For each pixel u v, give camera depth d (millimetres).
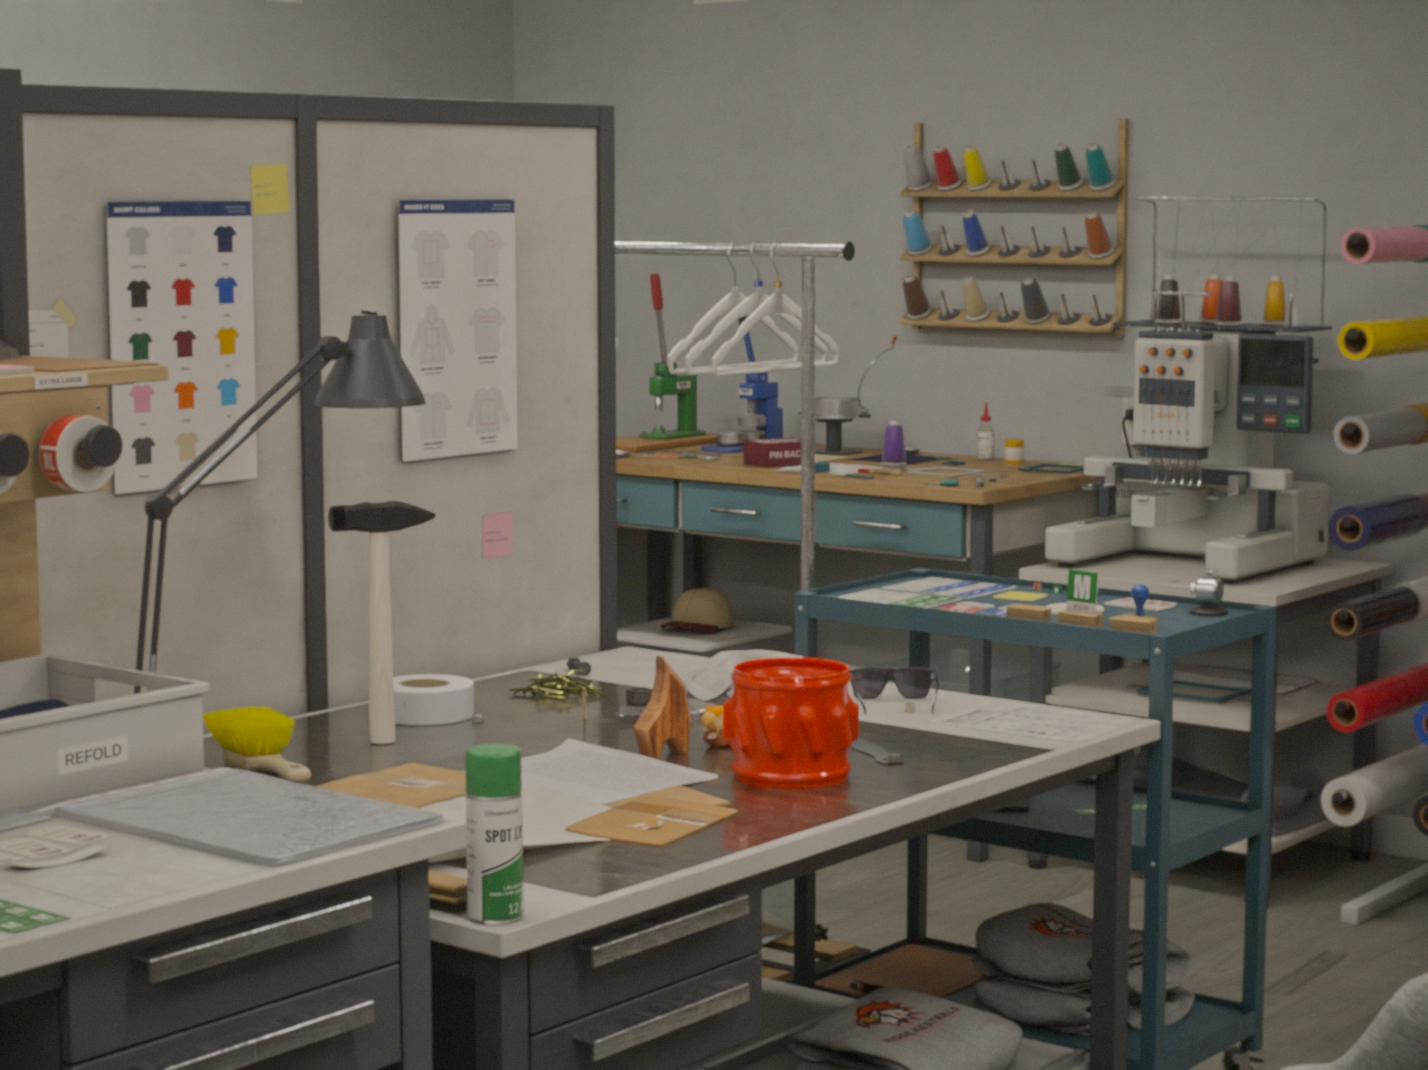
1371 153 6144
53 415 2985
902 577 4846
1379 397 6197
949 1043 4065
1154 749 4168
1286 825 5976
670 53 7437
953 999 4615
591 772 3737
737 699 3690
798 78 7166
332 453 4214
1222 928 5661
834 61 7084
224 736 3782
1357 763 6201
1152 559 6233
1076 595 4297
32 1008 2541
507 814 2961
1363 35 6125
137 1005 2570
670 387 7206
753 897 3361
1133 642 4173
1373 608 5571
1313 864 6199
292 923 2680
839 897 5922
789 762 3649
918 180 6853
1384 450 6203
